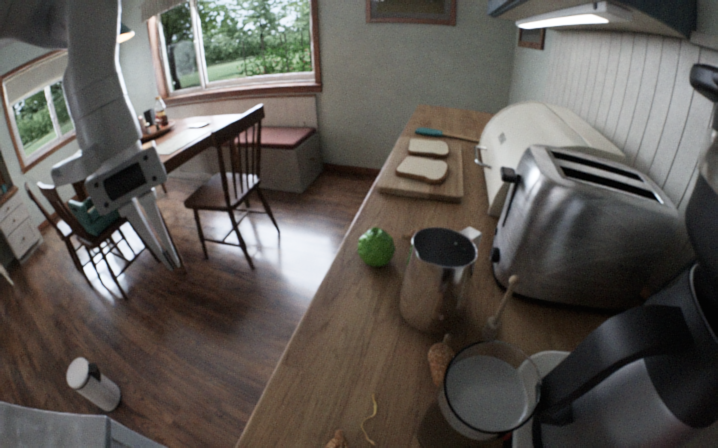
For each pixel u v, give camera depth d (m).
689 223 0.085
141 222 0.269
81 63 0.138
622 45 0.434
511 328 0.341
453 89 1.997
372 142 2.447
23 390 0.573
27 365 0.728
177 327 1.282
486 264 0.442
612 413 0.111
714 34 0.136
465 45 1.772
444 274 0.284
